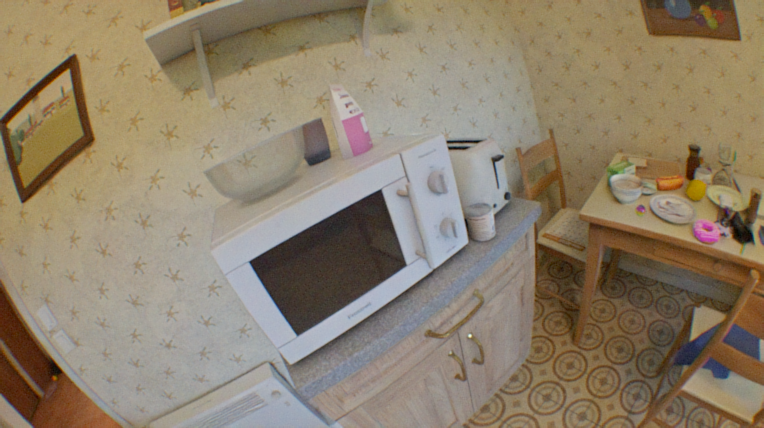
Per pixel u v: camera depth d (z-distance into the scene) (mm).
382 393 557
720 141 517
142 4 373
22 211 259
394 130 924
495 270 690
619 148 1060
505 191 720
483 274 659
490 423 893
